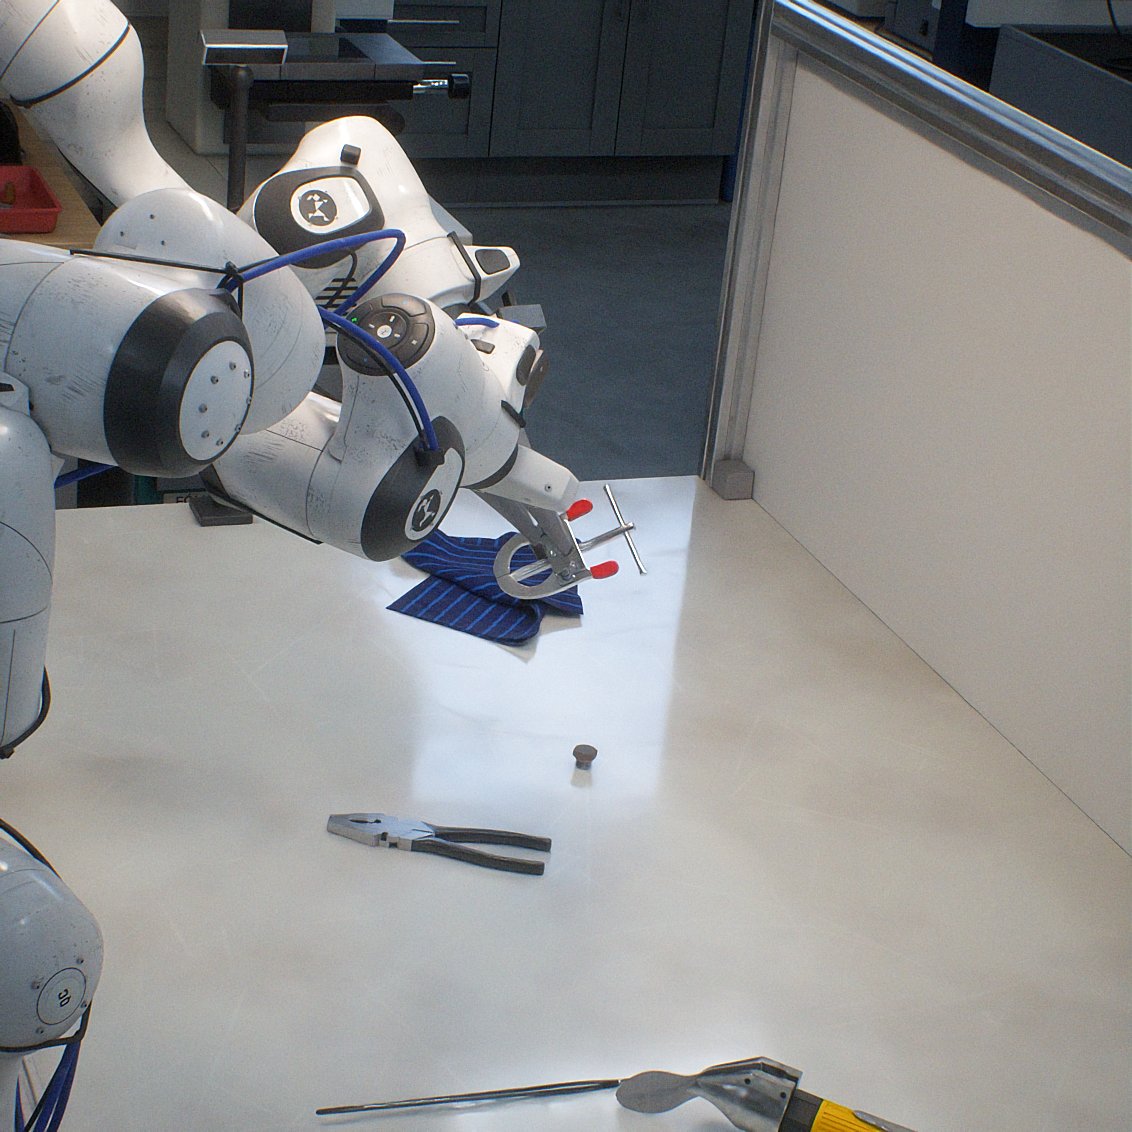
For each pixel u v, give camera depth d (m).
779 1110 1.884
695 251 6.465
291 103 3.357
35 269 1.395
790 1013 2.086
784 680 2.646
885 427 2.768
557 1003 2.067
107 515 2.861
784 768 2.471
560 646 2.668
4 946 1.366
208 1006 2.016
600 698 2.568
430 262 2.115
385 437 1.738
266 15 3.605
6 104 3.782
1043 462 2.476
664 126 6.673
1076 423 2.417
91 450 1.391
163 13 3.889
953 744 2.552
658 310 6.004
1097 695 2.413
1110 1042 2.093
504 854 2.272
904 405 2.726
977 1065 2.045
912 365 2.704
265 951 2.094
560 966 2.117
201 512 2.864
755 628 2.755
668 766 2.452
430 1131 1.897
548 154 6.577
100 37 2.027
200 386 1.365
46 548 1.376
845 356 2.844
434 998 2.056
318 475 1.752
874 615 2.816
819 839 2.352
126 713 2.443
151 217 1.463
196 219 1.464
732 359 3.044
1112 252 2.343
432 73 6.377
